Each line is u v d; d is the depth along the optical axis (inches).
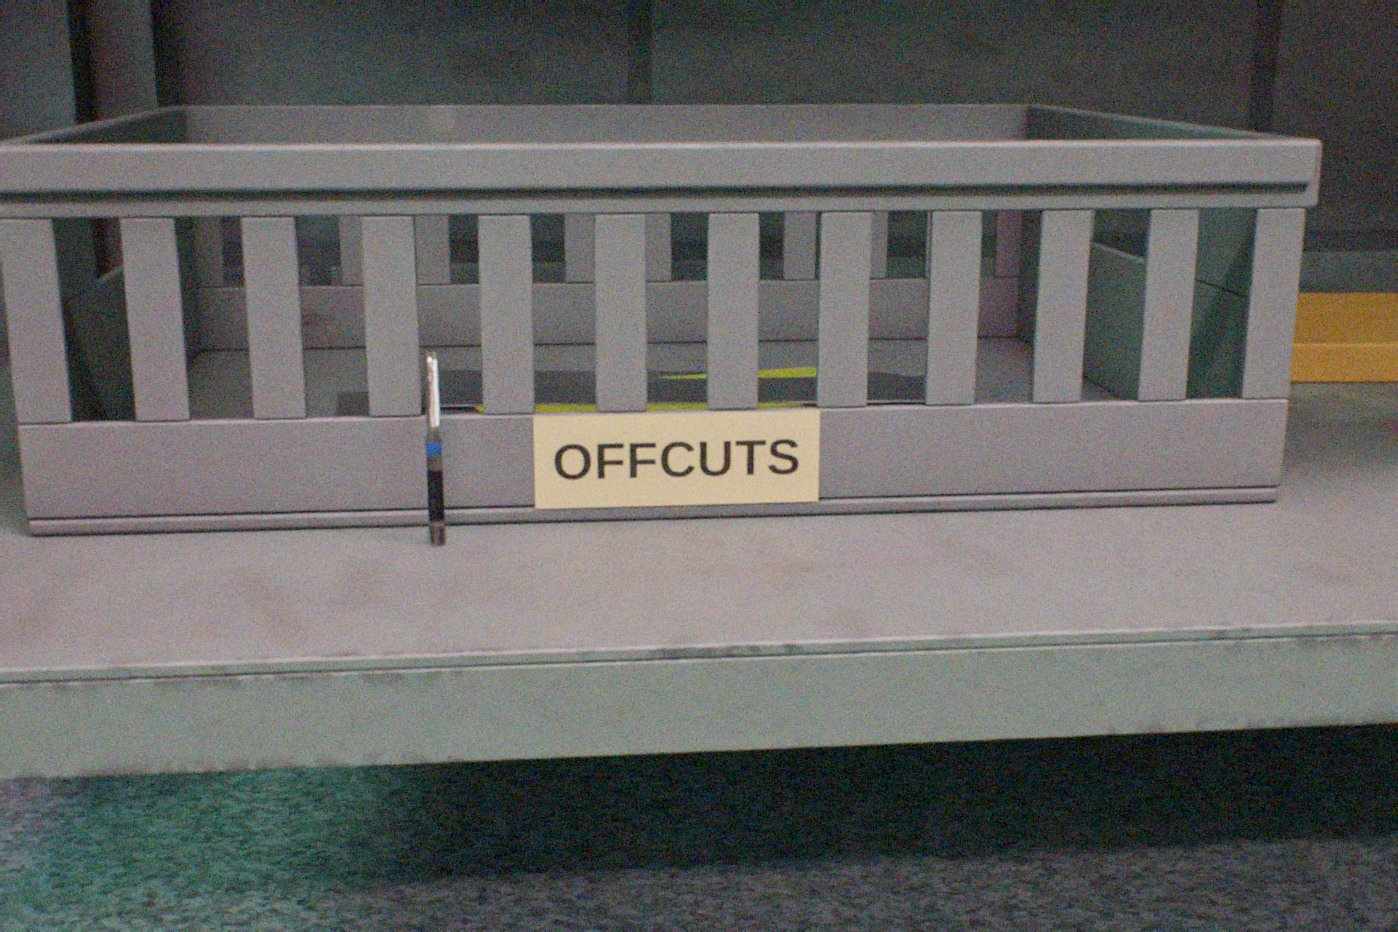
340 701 17.05
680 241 43.01
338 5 40.68
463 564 19.92
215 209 20.16
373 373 20.85
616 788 30.67
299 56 40.88
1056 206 21.24
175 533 21.13
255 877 27.40
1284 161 21.24
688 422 21.41
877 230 32.86
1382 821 29.45
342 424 20.97
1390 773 31.38
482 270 20.68
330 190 20.13
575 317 32.66
